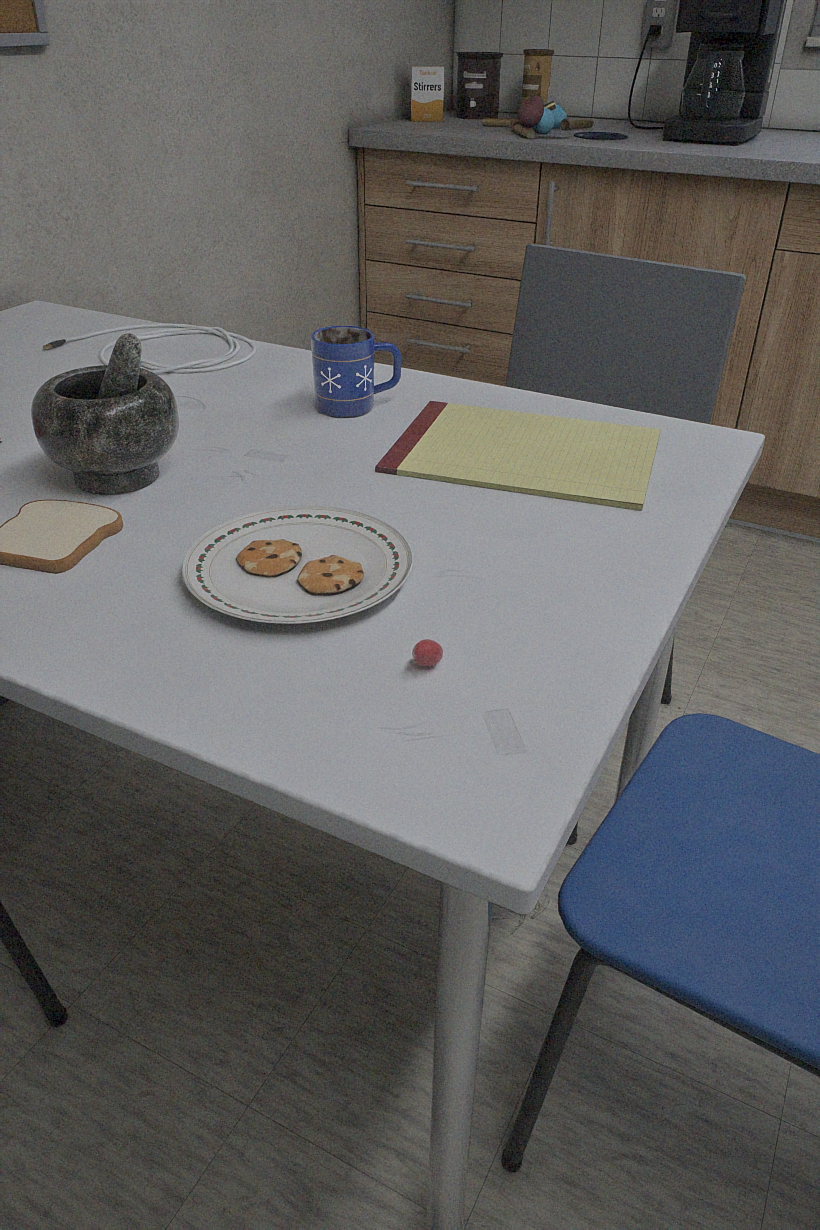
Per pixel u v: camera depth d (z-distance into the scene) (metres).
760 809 0.993
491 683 0.716
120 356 0.891
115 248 1.786
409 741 0.659
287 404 1.208
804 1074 1.216
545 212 2.277
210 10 1.841
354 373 1.137
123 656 0.741
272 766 0.636
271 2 1.992
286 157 2.179
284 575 0.838
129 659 0.738
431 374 1.311
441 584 0.837
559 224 2.275
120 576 0.844
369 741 0.658
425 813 0.600
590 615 0.797
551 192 2.204
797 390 2.204
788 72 2.382
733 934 0.859
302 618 0.762
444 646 0.757
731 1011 0.795
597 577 0.850
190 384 1.267
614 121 2.584
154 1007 1.288
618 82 2.577
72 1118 1.159
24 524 0.898
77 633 0.767
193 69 1.843
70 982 1.319
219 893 1.453
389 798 0.612
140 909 1.426
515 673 0.727
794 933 0.860
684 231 2.149
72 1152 1.125
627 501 0.963
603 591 0.830
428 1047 1.242
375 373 1.312
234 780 0.637
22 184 1.565
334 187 2.388
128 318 1.527
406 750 0.651
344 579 0.816
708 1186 1.099
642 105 2.577
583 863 0.928
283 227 2.241
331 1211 1.073
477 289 2.459
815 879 0.914
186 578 0.810
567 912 0.879
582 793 0.619
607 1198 1.087
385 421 1.162
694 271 1.438
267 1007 1.289
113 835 1.552
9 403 1.201
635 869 0.922
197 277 2.015
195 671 0.725
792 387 2.206
